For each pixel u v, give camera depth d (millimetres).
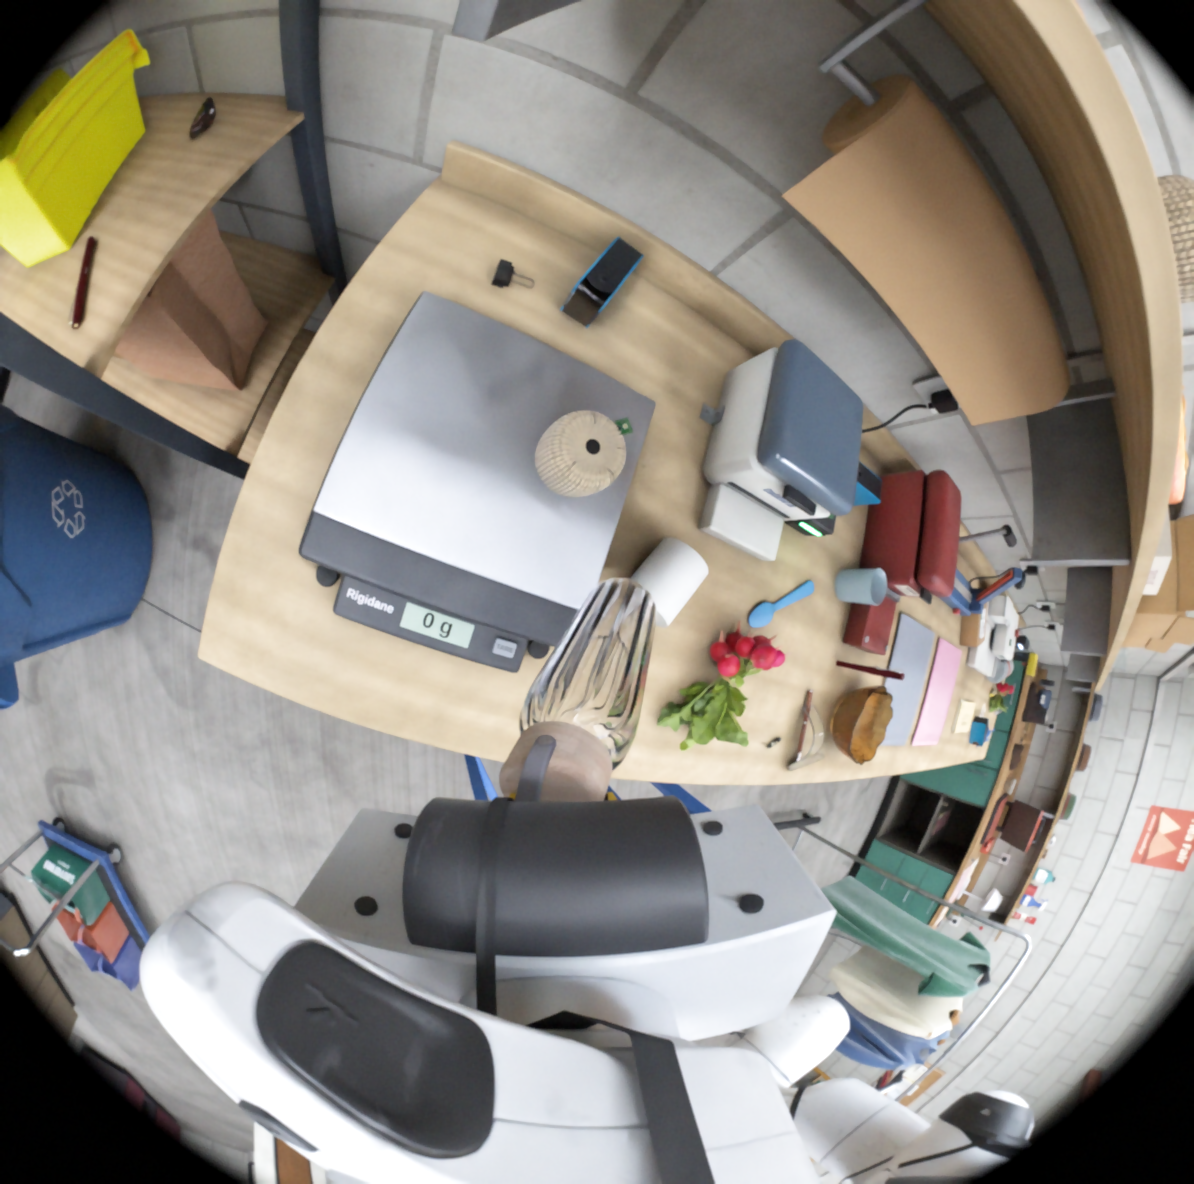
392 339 356
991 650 1020
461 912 62
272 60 157
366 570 343
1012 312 218
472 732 415
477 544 379
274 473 337
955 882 1478
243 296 454
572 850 76
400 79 244
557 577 411
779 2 118
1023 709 1708
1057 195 119
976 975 555
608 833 81
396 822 101
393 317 387
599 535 430
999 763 1664
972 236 183
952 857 1766
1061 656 1553
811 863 2020
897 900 1761
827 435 457
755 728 582
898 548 626
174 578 853
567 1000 50
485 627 396
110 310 173
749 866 87
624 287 507
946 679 892
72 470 435
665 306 533
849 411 482
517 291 447
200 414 521
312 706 345
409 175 406
